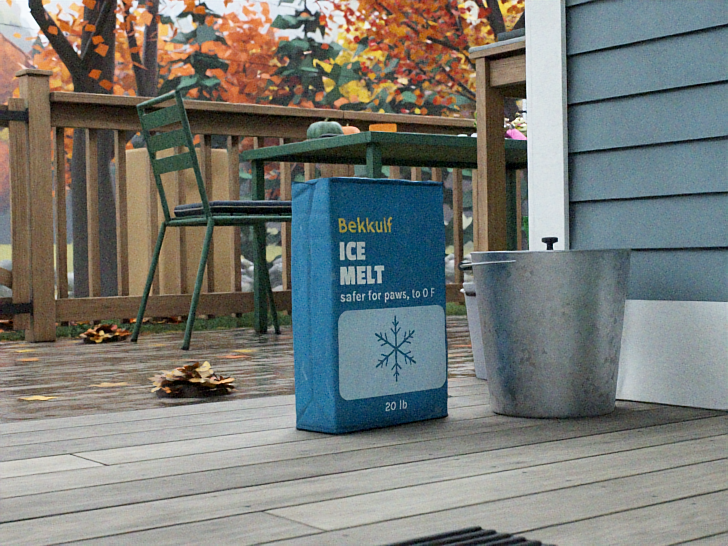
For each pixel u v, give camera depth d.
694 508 1.407
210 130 5.041
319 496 1.524
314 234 2.057
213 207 4.137
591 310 2.172
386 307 2.115
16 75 4.606
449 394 2.608
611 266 2.184
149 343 4.386
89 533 1.340
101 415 2.365
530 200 2.609
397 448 1.888
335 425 2.038
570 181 2.540
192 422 2.240
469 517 1.384
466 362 3.368
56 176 4.690
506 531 1.311
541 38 2.569
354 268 2.063
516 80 3.173
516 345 2.196
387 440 1.974
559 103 2.532
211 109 4.974
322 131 4.825
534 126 2.593
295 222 2.094
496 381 2.250
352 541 1.279
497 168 3.276
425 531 1.319
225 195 6.056
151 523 1.386
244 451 1.890
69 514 1.443
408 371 2.154
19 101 4.522
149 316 4.879
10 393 2.792
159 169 4.384
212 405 2.493
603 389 2.211
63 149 4.699
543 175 2.576
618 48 2.431
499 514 1.397
